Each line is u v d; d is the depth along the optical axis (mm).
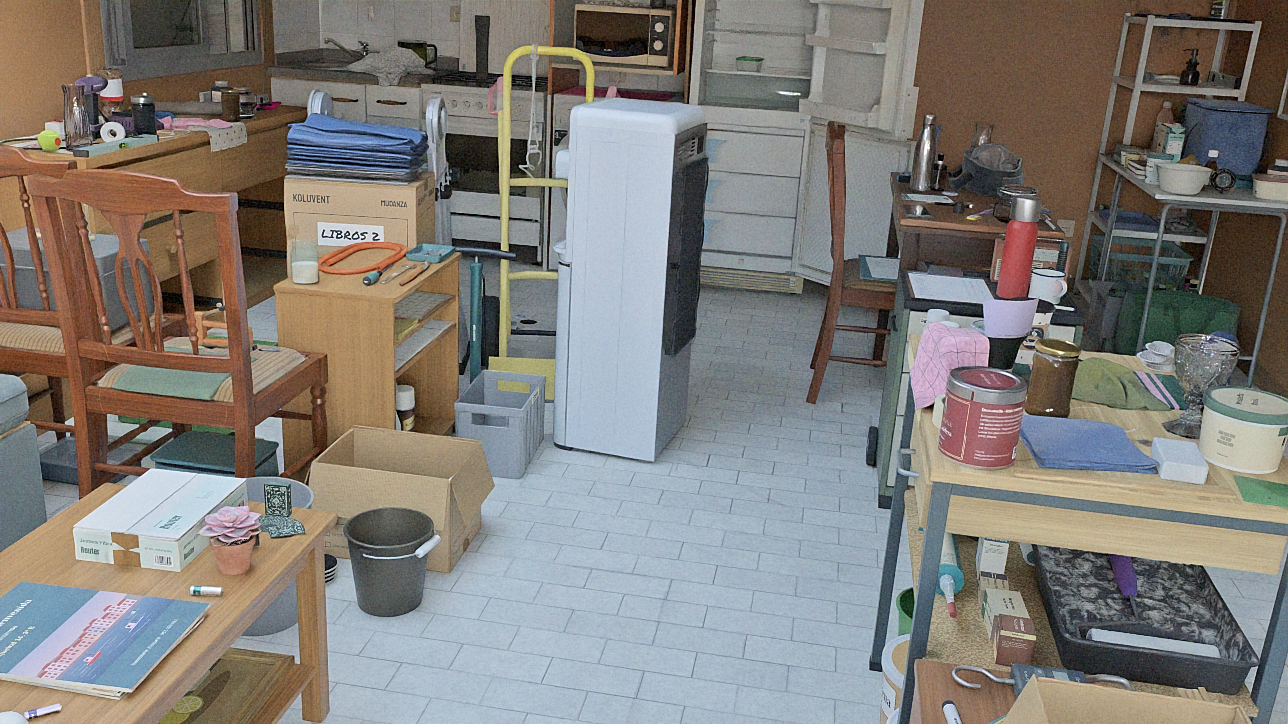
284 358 2828
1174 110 5417
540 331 4195
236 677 2097
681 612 2658
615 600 2692
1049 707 1295
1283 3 4677
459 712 2259
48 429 2886
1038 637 1829
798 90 5572
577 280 3336
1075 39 5398
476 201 5557
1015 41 5446
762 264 5378
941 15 5468
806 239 5220
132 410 2621
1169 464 1640
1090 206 5582
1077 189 5601
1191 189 4166
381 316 2947
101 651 1644
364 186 3420
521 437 3248
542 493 3219
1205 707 1262
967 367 1697
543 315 4870
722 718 2287
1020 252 3043
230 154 4394
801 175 5219
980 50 5485
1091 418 1871
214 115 4631
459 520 2806
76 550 1912
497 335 4087
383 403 3023
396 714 2243
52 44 4015
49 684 1580
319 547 2099
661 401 3410
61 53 4065
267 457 2871
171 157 4007
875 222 4865
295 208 3449
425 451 2955
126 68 4433
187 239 4162
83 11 4141
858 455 3604
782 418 3873
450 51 5936
